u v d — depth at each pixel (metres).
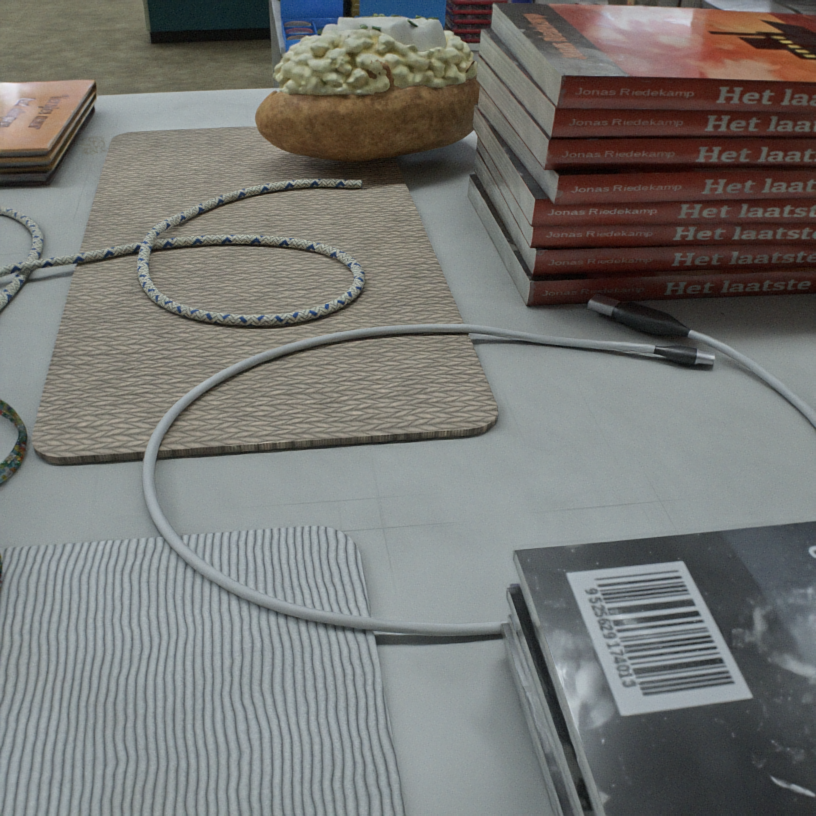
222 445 0.338
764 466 0.342
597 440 0.353
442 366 0.383
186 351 0.387
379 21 0.508
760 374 0.385
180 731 0.242
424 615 0.282
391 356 0.388
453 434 0.351
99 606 0.276
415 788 0.234
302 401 0.361
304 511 0.317
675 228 0.417
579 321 0.422
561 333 0.413
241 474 0.332
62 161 0.558
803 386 0.386
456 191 0.535
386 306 0.421
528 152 0.414
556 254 0.418
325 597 0.282
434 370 0.381
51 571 0.287
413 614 0.282
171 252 0.458
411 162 0.569
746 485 0.333
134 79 3.710
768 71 0.373
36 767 0.231
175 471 0.332
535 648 0.232
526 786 0.235
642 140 0.378
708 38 0.413
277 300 0.423
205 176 0.536
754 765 0.190
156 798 0.226
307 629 0.272
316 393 0.366
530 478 0.334
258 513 0.316
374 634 0.275
